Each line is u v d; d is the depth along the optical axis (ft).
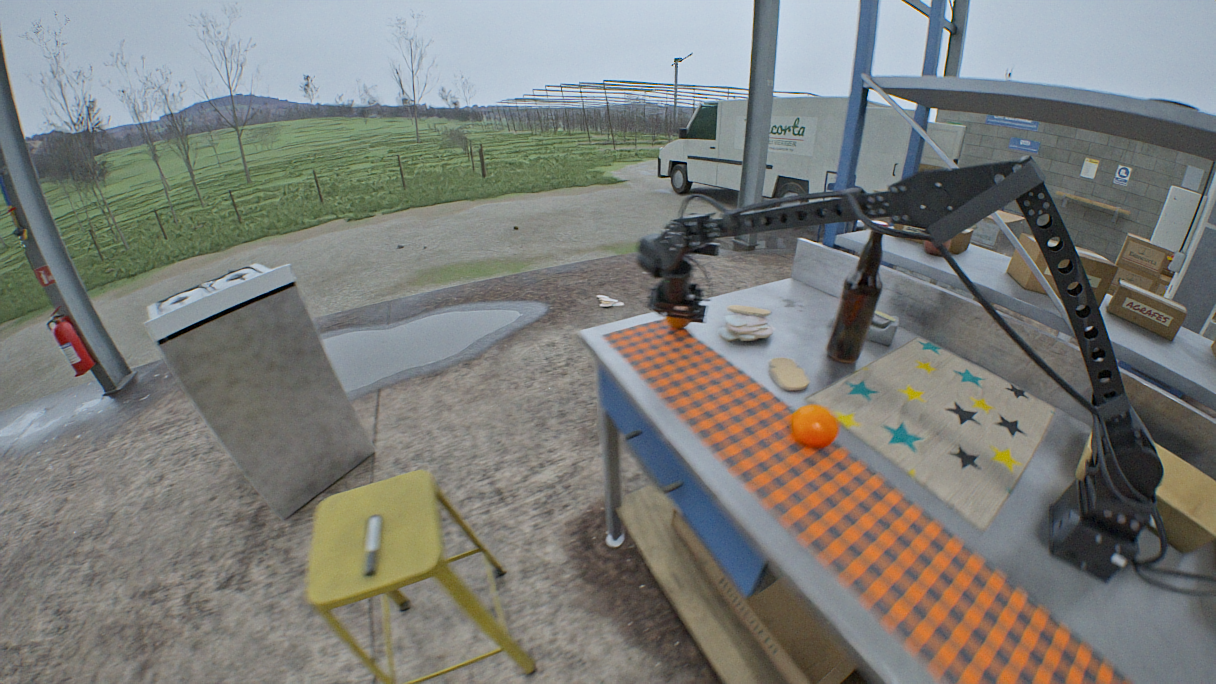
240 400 3.541
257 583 3.393
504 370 7.461
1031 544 1.141
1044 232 0.949
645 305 10.020
